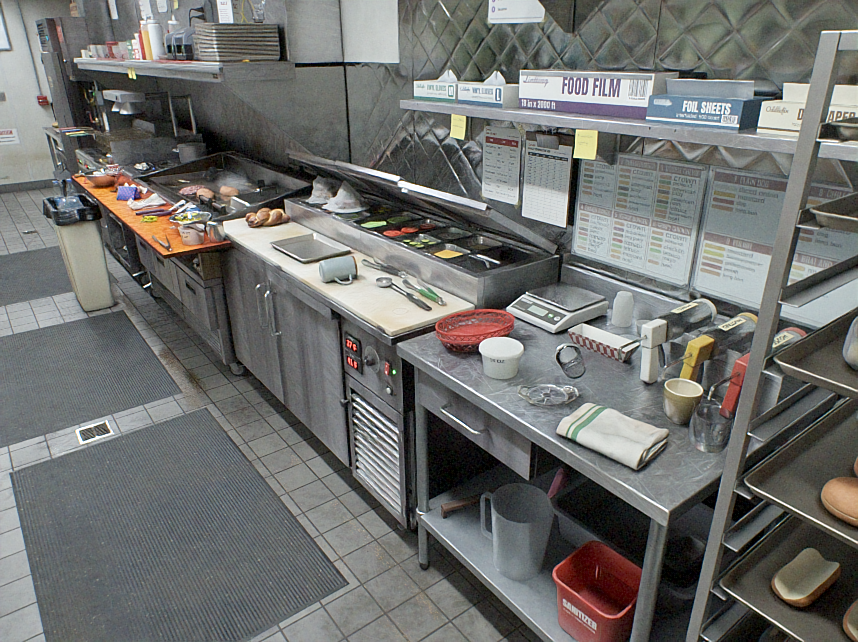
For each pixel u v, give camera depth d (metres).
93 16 5.468
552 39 2.071
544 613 1.756
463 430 1.755
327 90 3.142
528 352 1.829
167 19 4.292
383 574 2.238
